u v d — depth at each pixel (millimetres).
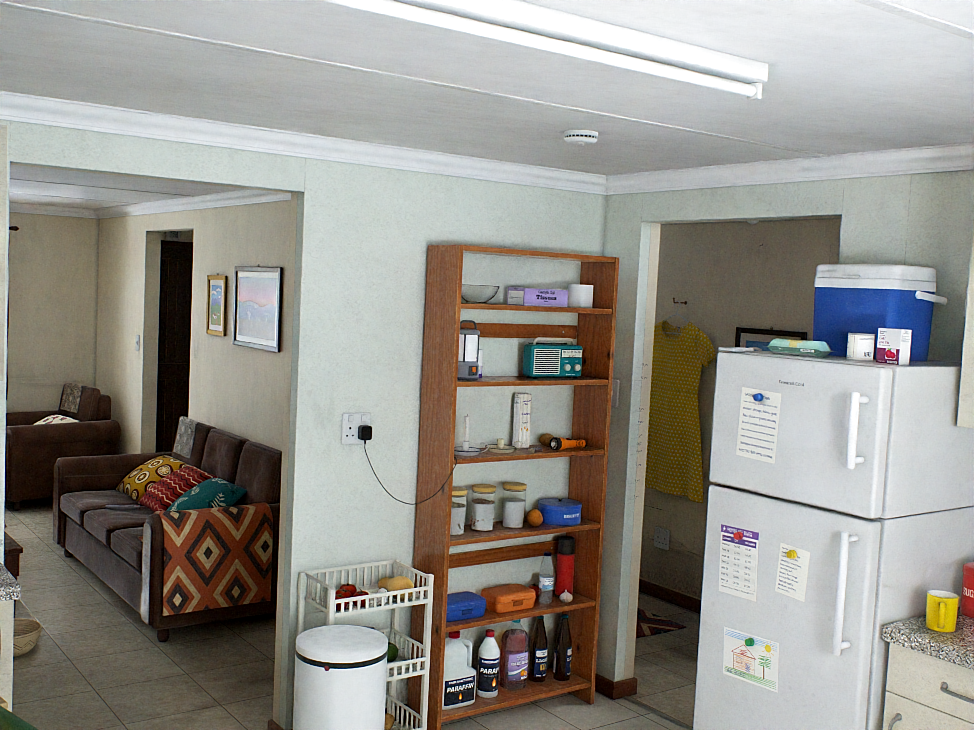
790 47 2153
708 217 4175
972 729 2687
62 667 4685
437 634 4073
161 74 2767
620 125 3228
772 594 3100
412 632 4223
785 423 3060
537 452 4296
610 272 4437
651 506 6281
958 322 3325
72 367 8807
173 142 3523
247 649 5027
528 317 4469
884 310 3146
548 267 4509
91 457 6512
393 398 4113
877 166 3539
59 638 5053
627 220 4553
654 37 2100
